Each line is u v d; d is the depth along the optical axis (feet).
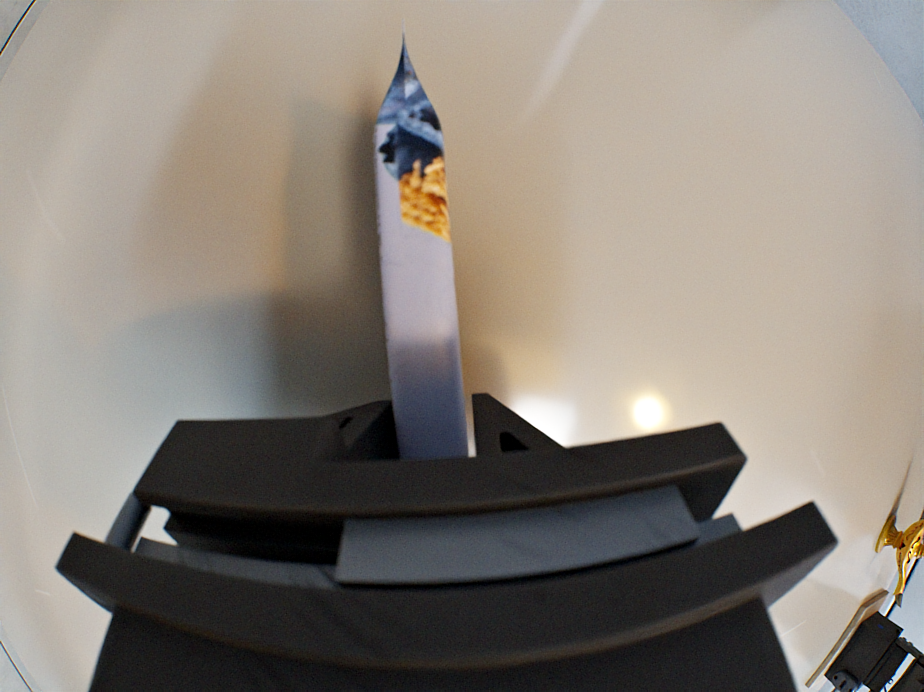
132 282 0.381
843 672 0.563
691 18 0.414
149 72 0.346
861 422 0.527
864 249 0.491
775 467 0.496
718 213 0.445
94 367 0.383
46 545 0.385
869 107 0.476
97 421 0.389
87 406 0.385
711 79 0.427
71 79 0.314
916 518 0.687
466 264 0.421
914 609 0.870
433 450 0.254
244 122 0.378
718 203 0.444
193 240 0.387
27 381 0.364
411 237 0.242
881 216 0.496
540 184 0.420
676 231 0.441
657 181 0.432
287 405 0.416
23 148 0.312
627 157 0.426
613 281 0.438
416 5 0.381
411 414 0.252
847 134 0.468
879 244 0.499
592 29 0.405
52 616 0.393
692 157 0.434
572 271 0.432
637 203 0.432
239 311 0.401
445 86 0.398
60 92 0.313
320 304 0.410
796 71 0.442
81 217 0.358
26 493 0.374
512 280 0.427
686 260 0.445
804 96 0.448
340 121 0.392
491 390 0.436
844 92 0.461
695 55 0.421
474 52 0.396
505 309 0.429
